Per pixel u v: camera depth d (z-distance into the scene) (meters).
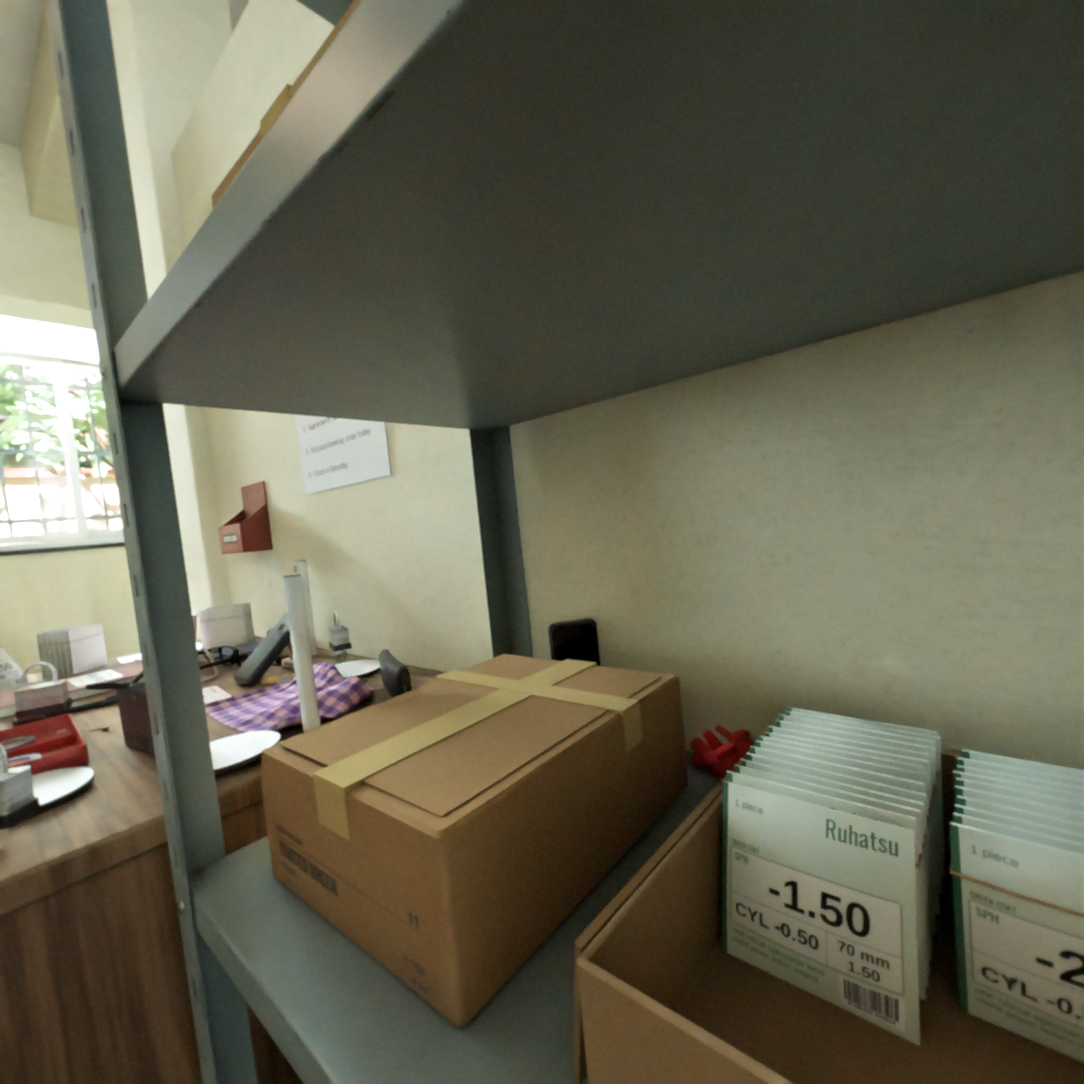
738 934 0.271
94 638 1.038
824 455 0.414
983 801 0.248
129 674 0.881
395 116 0.144
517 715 0.383
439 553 0.752
